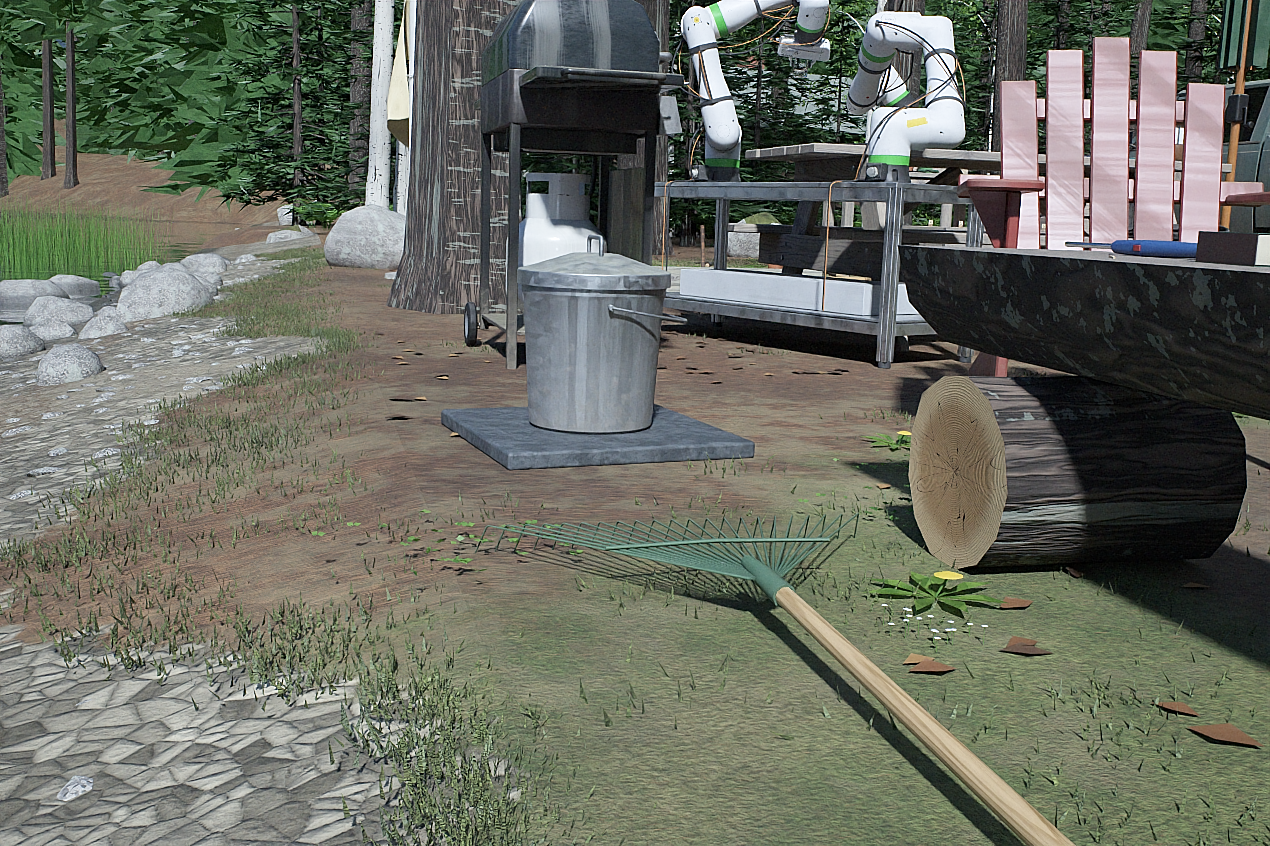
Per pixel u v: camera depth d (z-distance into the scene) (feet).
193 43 132.482
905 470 7.660
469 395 10.096
